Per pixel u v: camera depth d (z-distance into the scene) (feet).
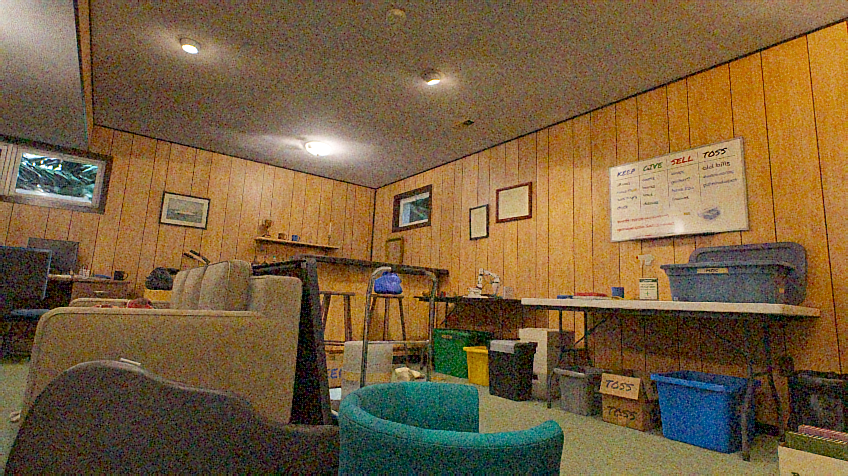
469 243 15.650
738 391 7.192
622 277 10.890
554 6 8.129
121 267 15.053
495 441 3.096
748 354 7.085
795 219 8.291
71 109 11.362
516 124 13.429
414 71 10.635
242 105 12.986
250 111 13.382
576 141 12.533
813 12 7.970
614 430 7.970
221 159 17.425
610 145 11.643
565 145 12.826
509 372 10.272
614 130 11.606
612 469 5.983
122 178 15.321
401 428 3.219
